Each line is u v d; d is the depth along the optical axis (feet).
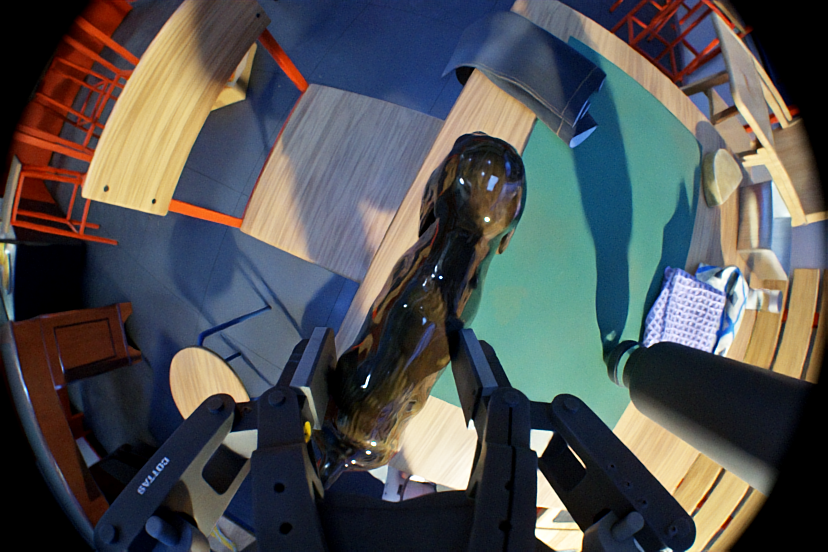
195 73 0.860
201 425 0.171
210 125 3.266
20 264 1.613
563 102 0.771
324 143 1.749
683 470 0.842
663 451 0.841
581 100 0.785
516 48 0.781
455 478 0.856
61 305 2.845
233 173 3.277
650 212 0.812
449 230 0.276
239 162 3.272
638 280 0.819
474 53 0.810
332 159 1.751
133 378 3.399
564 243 0.822
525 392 0.835
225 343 3.332
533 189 0.820
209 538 1.877
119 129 0.637
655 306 0.782
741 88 0.695
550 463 0.215
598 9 3.090
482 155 0.232
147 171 0.878
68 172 2.139
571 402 0.214
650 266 0.817
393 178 1.748
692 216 0.807
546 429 0.210
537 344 0.831
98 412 3.472
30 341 1.190
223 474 0.181
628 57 0.802
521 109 0.822
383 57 3.207
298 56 3.222
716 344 0.652
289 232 1.766
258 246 3.292
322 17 3.198
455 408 0.849
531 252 0.825
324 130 1.747
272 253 3.291
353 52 3.210
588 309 0.825
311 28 3.206
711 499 0.925
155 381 3.383
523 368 0.833
